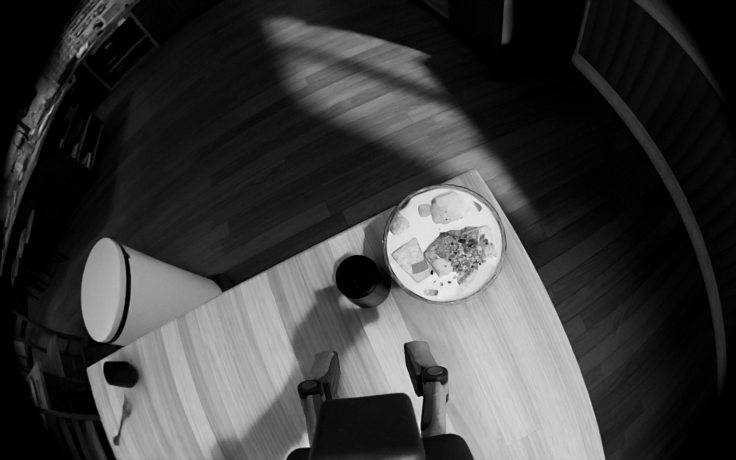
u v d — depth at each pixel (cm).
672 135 88.1
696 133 68.2
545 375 29.9
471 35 137.1
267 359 36.5
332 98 158.1
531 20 105.7
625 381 90.4
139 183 176.1
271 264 135.9
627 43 85.4
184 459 33.5
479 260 23.9
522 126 133.3
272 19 203.9
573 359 29.6
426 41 160.9
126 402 37.6
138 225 163.9
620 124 123.5
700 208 82.9
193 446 34.1
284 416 33.9
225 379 36.6
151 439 35.3
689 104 64.5
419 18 169.8
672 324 89.8
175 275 98.6
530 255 116.4
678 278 94.8
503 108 137.9
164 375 38.4
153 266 87.8
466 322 33.6
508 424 29.1
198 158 166.6
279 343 36.8
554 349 30.6
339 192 139.8
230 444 33.6
